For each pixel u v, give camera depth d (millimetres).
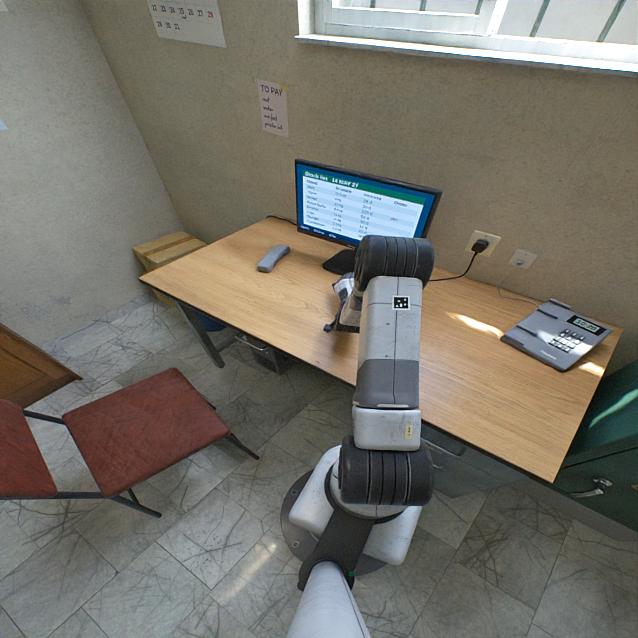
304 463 1418
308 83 922
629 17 1586
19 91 1139
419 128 860
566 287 980
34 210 1370
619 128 666
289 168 1186
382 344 443
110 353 1807
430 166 919
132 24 1075
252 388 1667
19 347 1358
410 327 448
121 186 1558
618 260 851
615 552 1213
